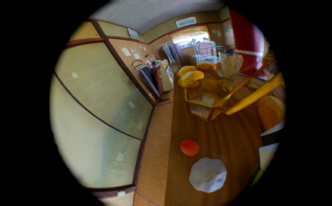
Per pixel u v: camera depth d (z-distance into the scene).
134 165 0.544
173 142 0.109
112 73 0.577
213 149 0.067
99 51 0.324
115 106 0.598
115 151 0.431
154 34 1.412
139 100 1.041
